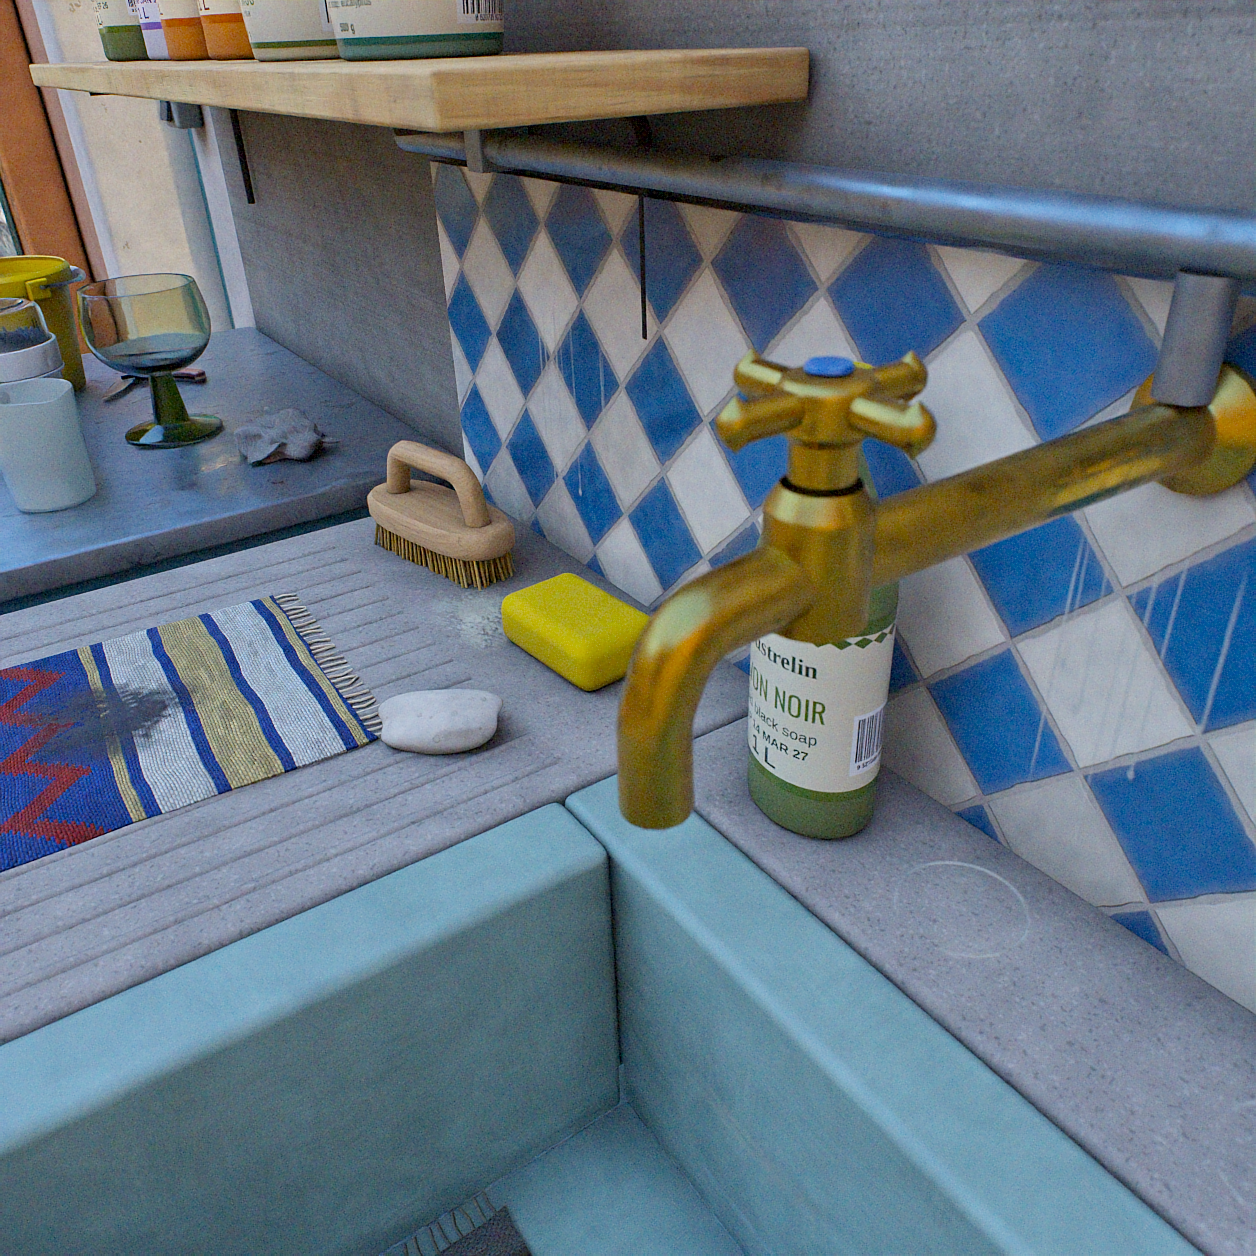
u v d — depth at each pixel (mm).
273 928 530
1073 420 447
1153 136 397
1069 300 431
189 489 1005
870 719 531
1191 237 355
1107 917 516
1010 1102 430
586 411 794
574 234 731
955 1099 432
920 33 467
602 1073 653
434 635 783
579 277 743
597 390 770
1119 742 478
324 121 1095
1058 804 520
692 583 286
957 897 531
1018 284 449
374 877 564
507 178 785
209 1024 478
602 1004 623
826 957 500
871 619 499
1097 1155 413
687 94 488
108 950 519
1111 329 420
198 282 2615
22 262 1314
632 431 747
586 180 724
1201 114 380
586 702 697
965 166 469
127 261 2509
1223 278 354
